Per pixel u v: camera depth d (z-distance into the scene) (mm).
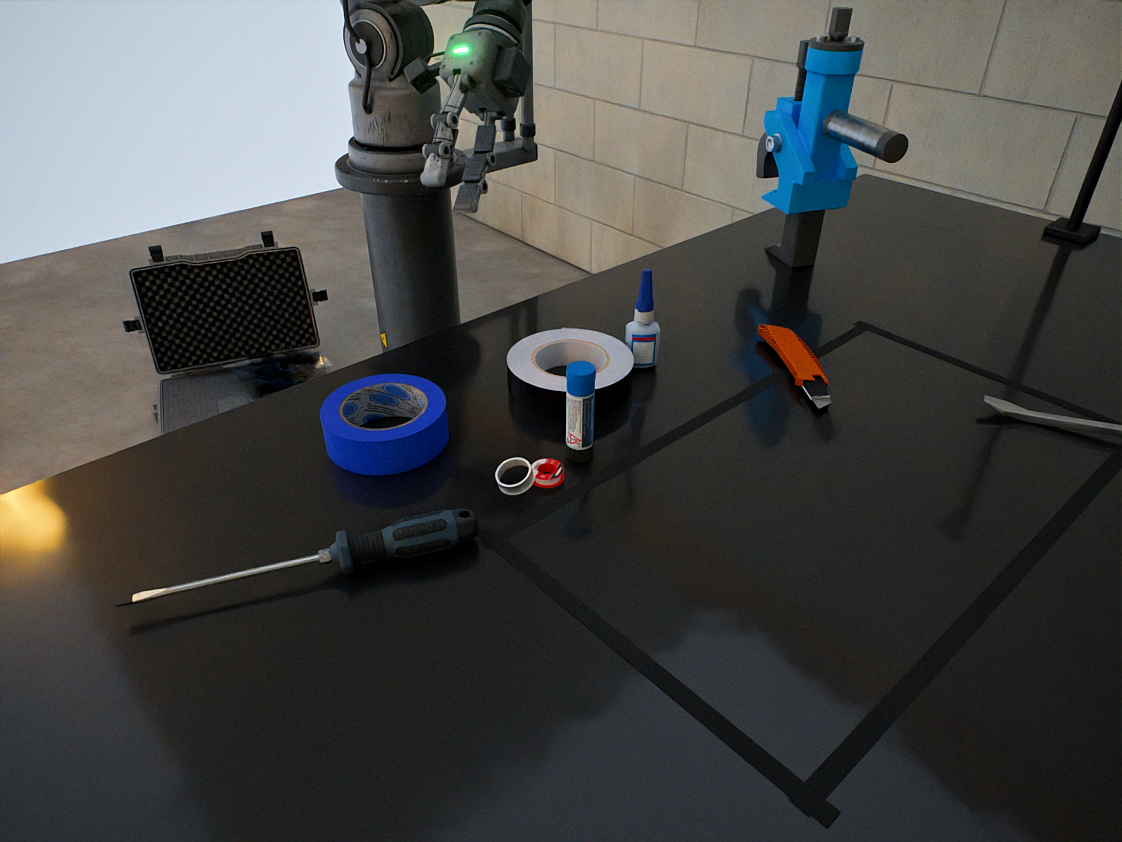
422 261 1023
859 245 1169
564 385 779
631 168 2569
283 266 2190
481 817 449
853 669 535
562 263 3007
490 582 601
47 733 492
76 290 2791
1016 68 1631
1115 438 761
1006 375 859
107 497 682
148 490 690
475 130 3144
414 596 588
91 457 1978
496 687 522
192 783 465
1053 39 1564
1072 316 978
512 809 453
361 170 960
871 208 1304
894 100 1845
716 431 768
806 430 770
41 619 569
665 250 1150
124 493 687
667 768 474
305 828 443
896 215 1277
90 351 2427
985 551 631
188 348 2181
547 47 2660
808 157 1010
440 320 1081
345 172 957
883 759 480
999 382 847
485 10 794
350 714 504
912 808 454
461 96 768
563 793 461
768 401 813
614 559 622
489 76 775
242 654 543
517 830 443
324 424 708
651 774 471
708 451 741
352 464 706
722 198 2332
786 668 535
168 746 485
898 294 1029
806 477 709
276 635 557
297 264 2201
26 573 606
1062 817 450
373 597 587
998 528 653
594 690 520
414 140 941
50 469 1937
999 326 955
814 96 980
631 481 703
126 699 513
